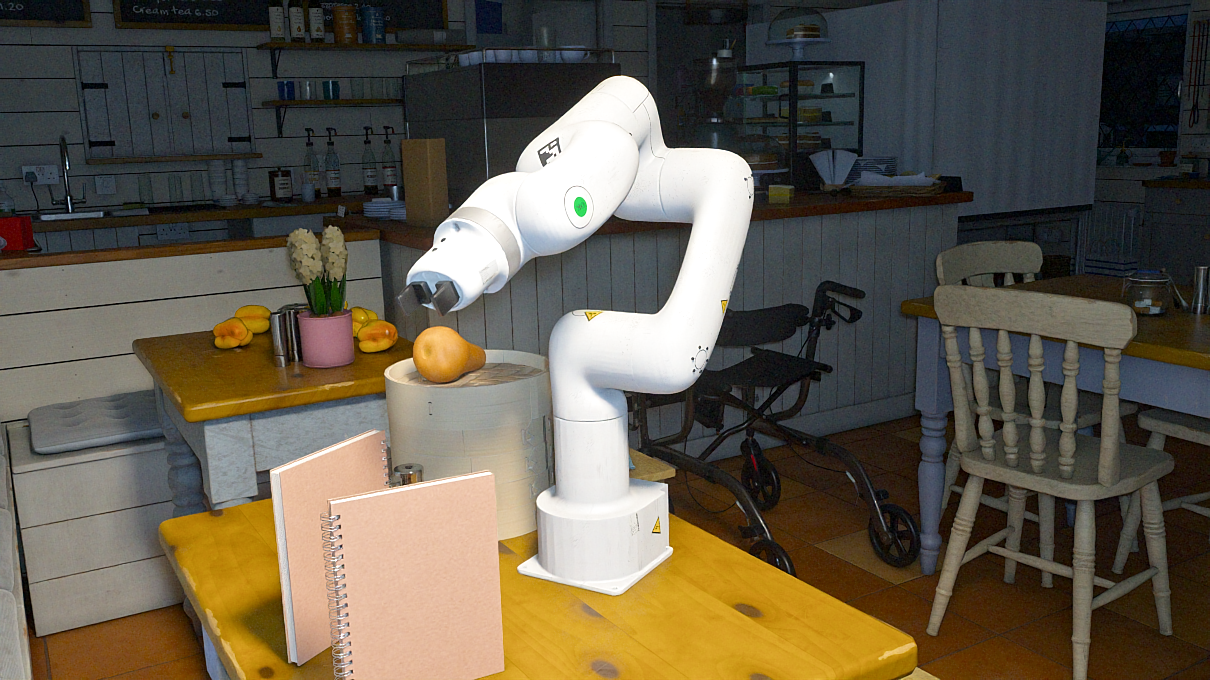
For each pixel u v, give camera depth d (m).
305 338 2.130
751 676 0.903
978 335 2.310
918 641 2.488
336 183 5.458
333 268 2.127
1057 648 2.436
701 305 1.021
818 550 3.028
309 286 2.135
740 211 1.067
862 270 4.089
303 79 5.430
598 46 6.325
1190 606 2.622
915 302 2.693
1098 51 4.947
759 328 2.873
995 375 3.051
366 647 0.859
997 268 3.059
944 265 2.888
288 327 2.189
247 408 1.925
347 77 5.549
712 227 1.043
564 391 1.075
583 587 1.082
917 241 4.218
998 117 4.697
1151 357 2.137
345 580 0.841
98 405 2.829
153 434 2.713
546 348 3.421
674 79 10.528
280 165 5.441
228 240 3.182
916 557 2.834
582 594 1.071
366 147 5.535
